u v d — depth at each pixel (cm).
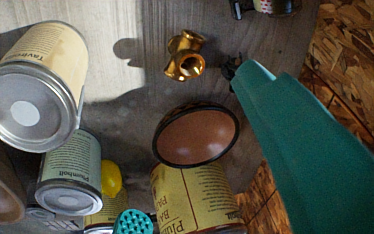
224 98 38.5
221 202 37.3
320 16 29.2
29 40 17.3
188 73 26.4
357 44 23.2
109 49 27.5
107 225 39.2
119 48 27.8
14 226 274.8
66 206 30.8
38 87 16.1
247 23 29.0
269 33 30.8
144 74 31.6
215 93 37.3
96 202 30.4
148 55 29.6
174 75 27.6
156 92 34.4
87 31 24.8
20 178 41.4
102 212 41.0
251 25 29.3
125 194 48.7
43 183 25.9
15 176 26.4
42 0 19.9
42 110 17.8
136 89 33.2
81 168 29.5
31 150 20.4
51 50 17.6
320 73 33.1
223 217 34.9
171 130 37.0
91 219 40.0
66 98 17.4
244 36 30.5
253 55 33.3
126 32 26.4
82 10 22.7
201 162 40.4
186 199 37.5
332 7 25.8
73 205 30.9
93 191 28.9
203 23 27.9
